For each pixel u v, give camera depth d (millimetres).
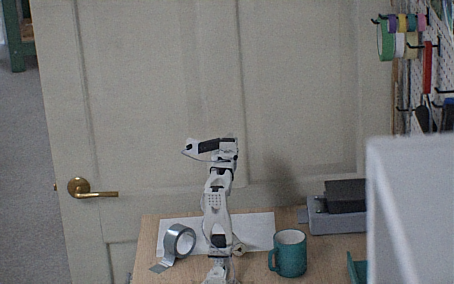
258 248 2649
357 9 2711
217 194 2367
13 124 5899
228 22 2710
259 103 2809
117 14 2692
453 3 1762
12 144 5633
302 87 2795
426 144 653
